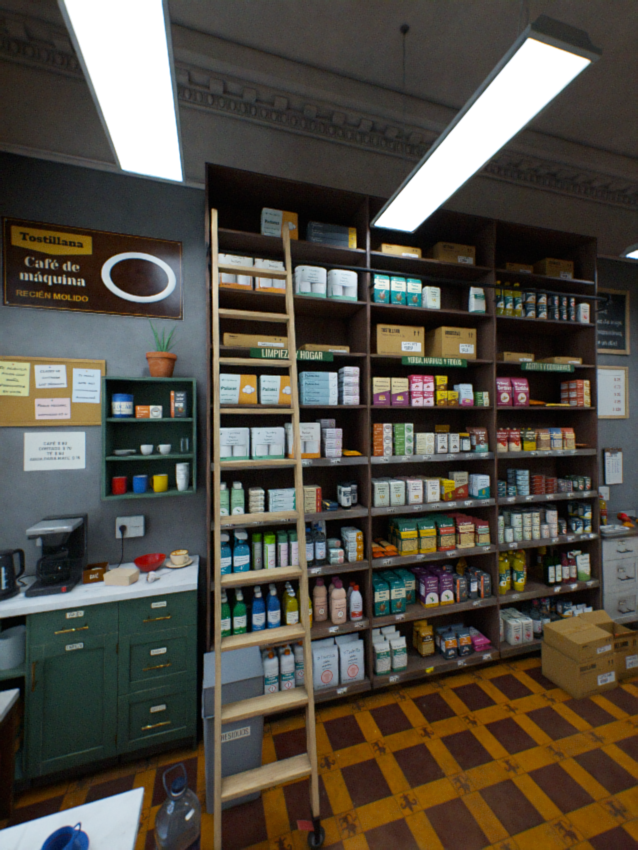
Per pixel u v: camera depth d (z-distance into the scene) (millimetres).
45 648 1803
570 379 3197
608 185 3467
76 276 2215
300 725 2176
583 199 3463
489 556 2746
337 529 2690
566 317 2971
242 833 1625
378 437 2432
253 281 2345
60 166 2206
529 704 2336
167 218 2378
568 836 1618
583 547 3099
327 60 2469
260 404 2184
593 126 3050
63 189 2209
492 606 2723
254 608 2184
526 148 3064
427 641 2606
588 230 3482
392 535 2595
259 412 1842
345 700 2364
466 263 2704
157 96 1450
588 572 2978
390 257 2472
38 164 2174
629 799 1775
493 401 2698
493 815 1695
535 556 3240
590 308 3035
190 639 1999
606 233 3550
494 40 2361
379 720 2208
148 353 2161
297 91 2505
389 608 2474
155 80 1384
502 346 3157
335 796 1774
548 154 3135
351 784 1830
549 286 3041
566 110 2889
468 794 1785
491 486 2721
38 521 2153
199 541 2416
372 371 2788
